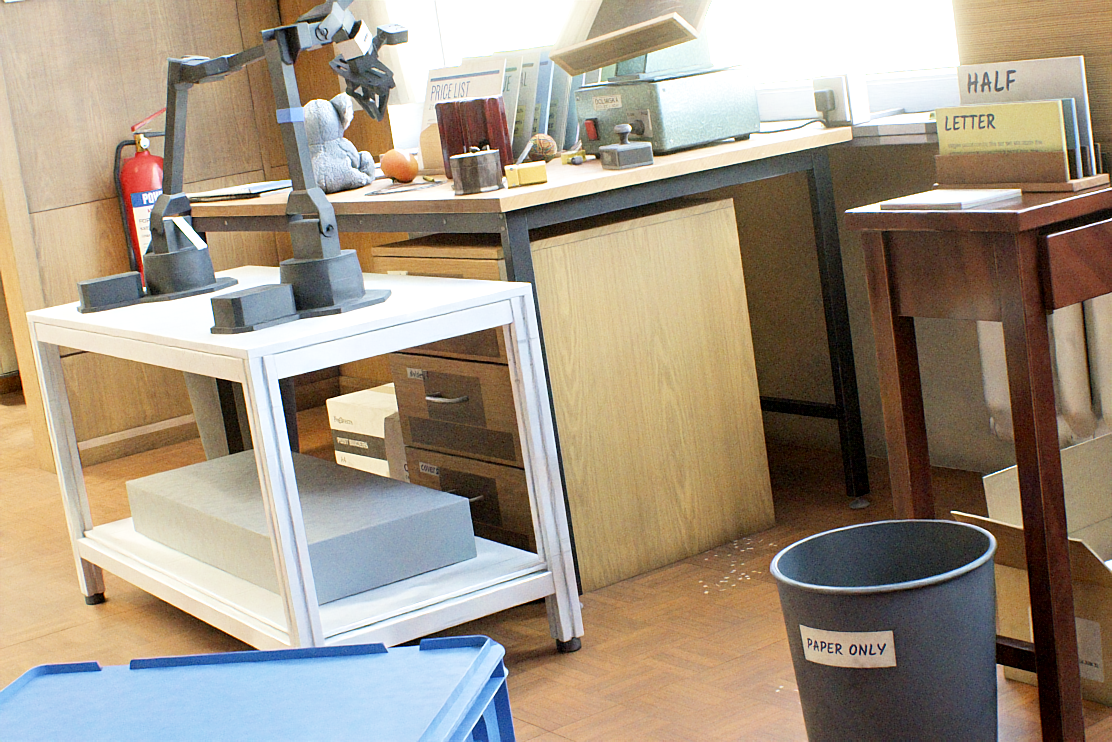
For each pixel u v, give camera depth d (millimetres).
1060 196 2227
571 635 3001
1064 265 2207
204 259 3505
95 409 5148
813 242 3952
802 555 2382
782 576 2253
